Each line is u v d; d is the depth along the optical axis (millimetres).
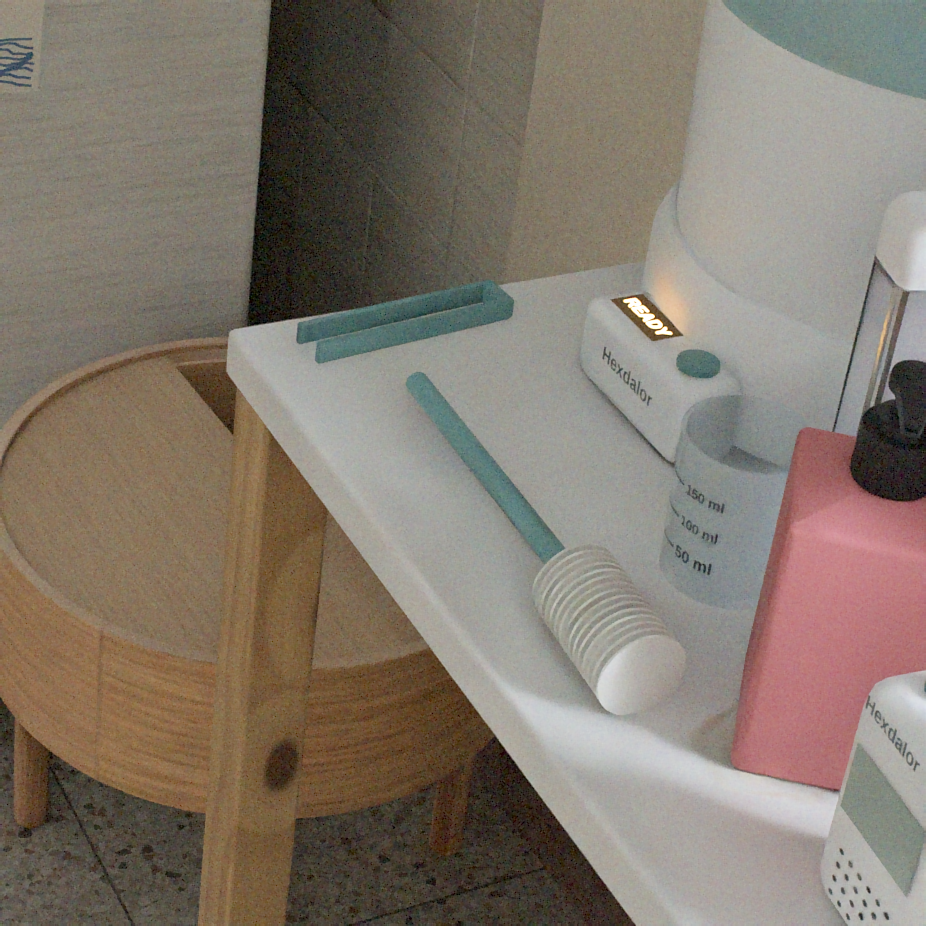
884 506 923
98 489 1732
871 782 874
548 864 2090
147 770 1638
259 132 1895
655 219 1225
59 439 1779
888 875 872
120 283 1909
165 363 1882
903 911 865
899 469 914
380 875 2069
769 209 1113
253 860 1394
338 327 1229
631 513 1131
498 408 1193
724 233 1144
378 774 1658
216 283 1954
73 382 1834
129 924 1986
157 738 1619
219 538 1700
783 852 948
